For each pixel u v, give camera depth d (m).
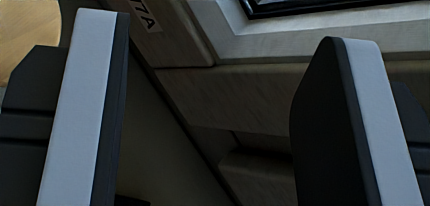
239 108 0.315
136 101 0.397
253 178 0.369
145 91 0.402
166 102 0.421
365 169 0.058
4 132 0.058
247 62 0.285
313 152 0.074
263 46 0.277
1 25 0.206
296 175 0.081
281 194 0.359
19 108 0.060
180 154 0.428
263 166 0.364
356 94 0.065
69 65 0.060
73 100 0.057
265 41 0.278
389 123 0.063
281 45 0.268
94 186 0.052
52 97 0.062
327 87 0.071
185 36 0.297
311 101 0.077
